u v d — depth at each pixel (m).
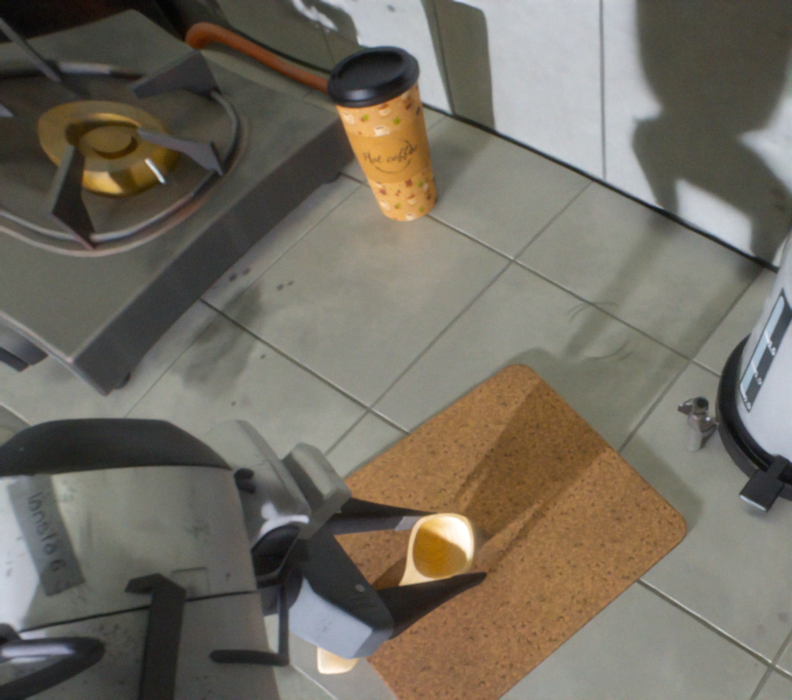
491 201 0.697
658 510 0.569
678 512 0.568
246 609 0.240
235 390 0.608
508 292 0.653
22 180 0.599
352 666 0.504
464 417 0.597
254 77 0.789
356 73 0.554
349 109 0.550
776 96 0.519
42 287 0.557
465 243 0.675
